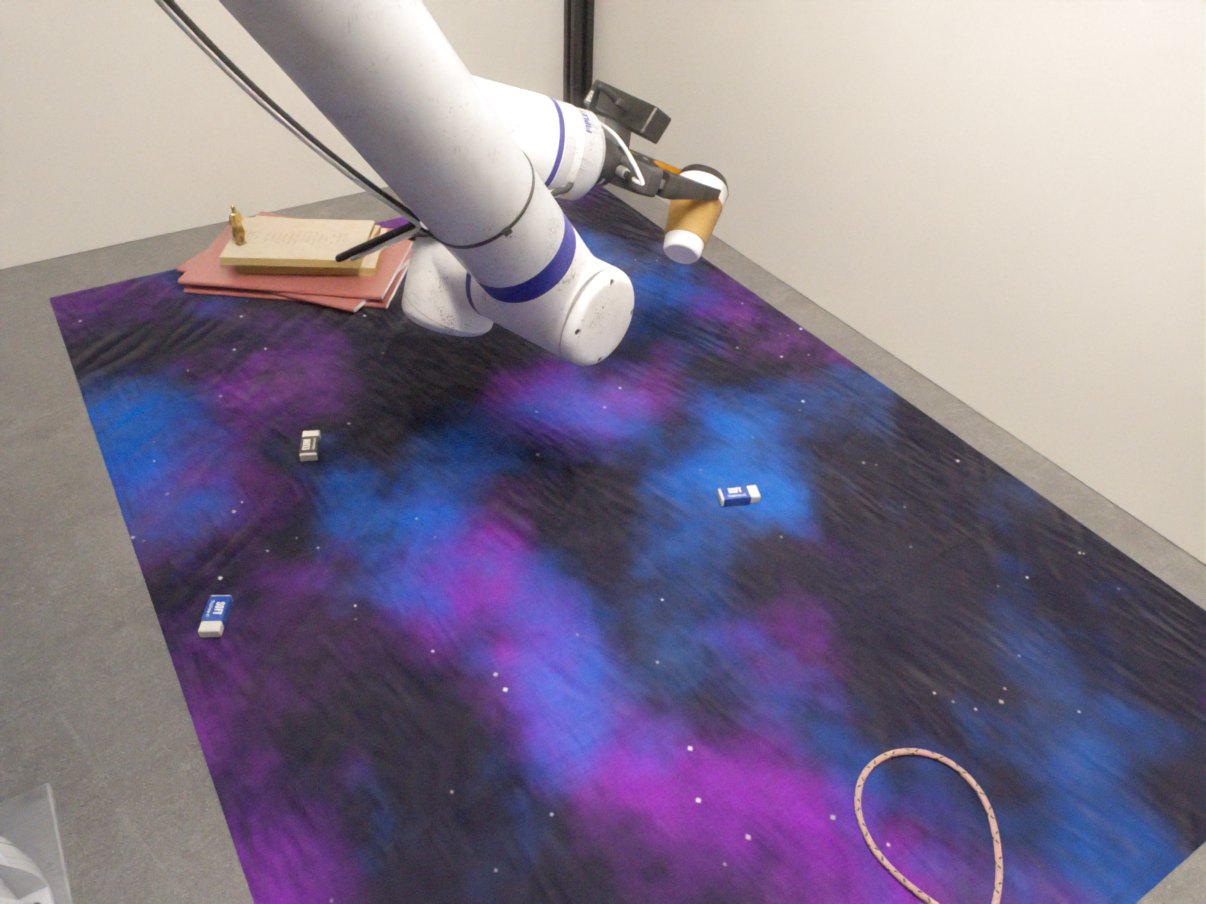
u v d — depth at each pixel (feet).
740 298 4.489
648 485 3.433
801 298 4.514
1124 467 3.357
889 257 3.984
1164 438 3.191
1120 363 3.238
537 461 3.518
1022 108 3.239
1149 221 2.993
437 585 3.028
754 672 2.802
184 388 3.798
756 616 2.970
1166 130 2.858
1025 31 3.139
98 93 4.285
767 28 4.156
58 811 2.401
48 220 4.475
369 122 1.977
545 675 2.770
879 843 2.402
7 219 4.378
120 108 4.369
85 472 3.395
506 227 2.366
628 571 3.101
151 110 4.445
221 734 2.584
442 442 3.586
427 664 2.787
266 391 3.800
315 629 2.874
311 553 3.119
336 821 2.401
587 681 2.758
